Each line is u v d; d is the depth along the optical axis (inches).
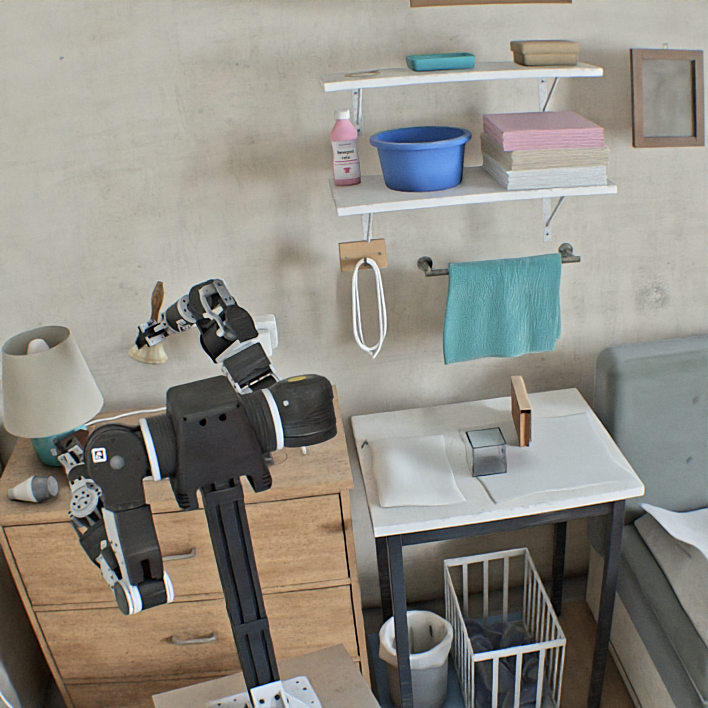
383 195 71.32
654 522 86.08
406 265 87.95
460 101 81.37
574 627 98.58
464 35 78.57
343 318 89.60
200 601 75.75
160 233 83.54
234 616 57.61
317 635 78.86
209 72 77.43
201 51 76.45
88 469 49.11
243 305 87.75
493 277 79.95
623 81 81.93
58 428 71.99
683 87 77.50
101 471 49.28
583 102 82.54
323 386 53.56
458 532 73.73
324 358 91.23
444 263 88.31
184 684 80.04
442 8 77.21
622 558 84.51
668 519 83.94
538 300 81.52
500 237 87.77
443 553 103.73
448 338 82.07
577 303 91.84
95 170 79.98
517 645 94.91
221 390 52.05
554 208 87.05
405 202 69.26
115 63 75.79
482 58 79.72
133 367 89.15
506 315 81.33
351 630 79.03
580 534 105.13
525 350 83.57
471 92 81.09
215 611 76.40
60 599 74.21
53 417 71.68
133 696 80.21
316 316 89.17
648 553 83.53
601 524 90.51
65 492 71.91
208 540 73.01
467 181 73.89
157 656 78.14
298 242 85.66
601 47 80.22
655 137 78.96
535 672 87.61
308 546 74.36
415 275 88.51
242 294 87.25
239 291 87.08
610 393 83.72
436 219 86.24
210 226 83.89
